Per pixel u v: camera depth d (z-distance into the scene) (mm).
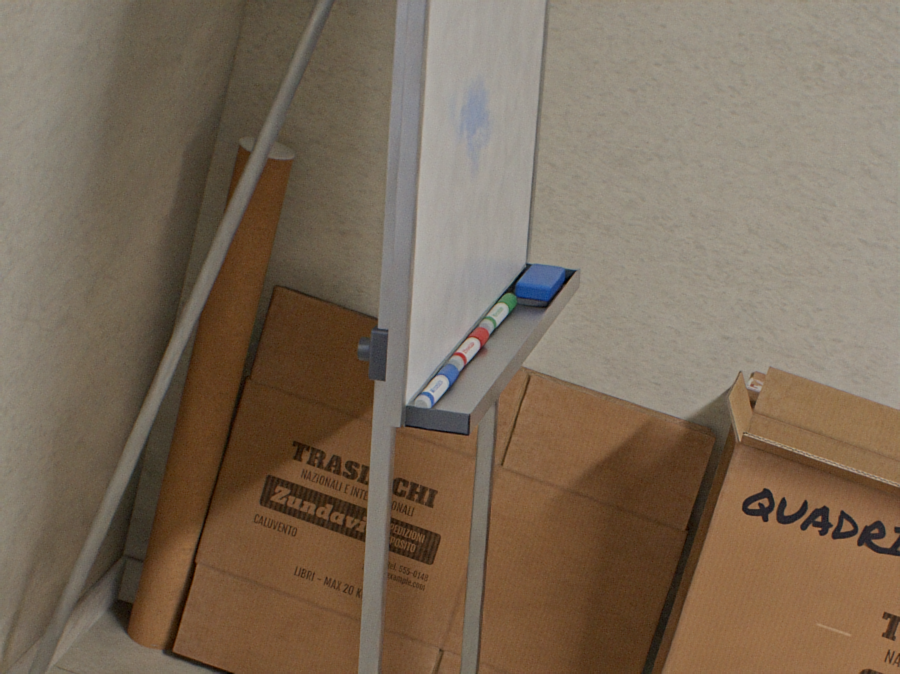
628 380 3802
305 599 3897
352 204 3790
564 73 3660
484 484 3609
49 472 3523
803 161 3637
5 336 3150
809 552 3477
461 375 3114
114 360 3655
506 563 3838
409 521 3847
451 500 3831
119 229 3469
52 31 2955
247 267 3724
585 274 3758
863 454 3556
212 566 3909
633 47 3628
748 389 3642
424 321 2962
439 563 3853
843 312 3702
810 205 3657
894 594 3474
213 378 3790
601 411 3770
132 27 3237
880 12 3544
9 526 3425
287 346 3820
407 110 2779
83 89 3130
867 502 3436
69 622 3841
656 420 3760
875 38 3558
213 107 3724
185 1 3420
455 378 3069
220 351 3773
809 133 3622
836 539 3463
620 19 3618
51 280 3254
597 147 3688
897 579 3466
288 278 3850
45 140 3056
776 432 3569
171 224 3711
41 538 3591
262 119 3772
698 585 3525
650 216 3708
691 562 3699
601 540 3809
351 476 3847
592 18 3625
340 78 3727
